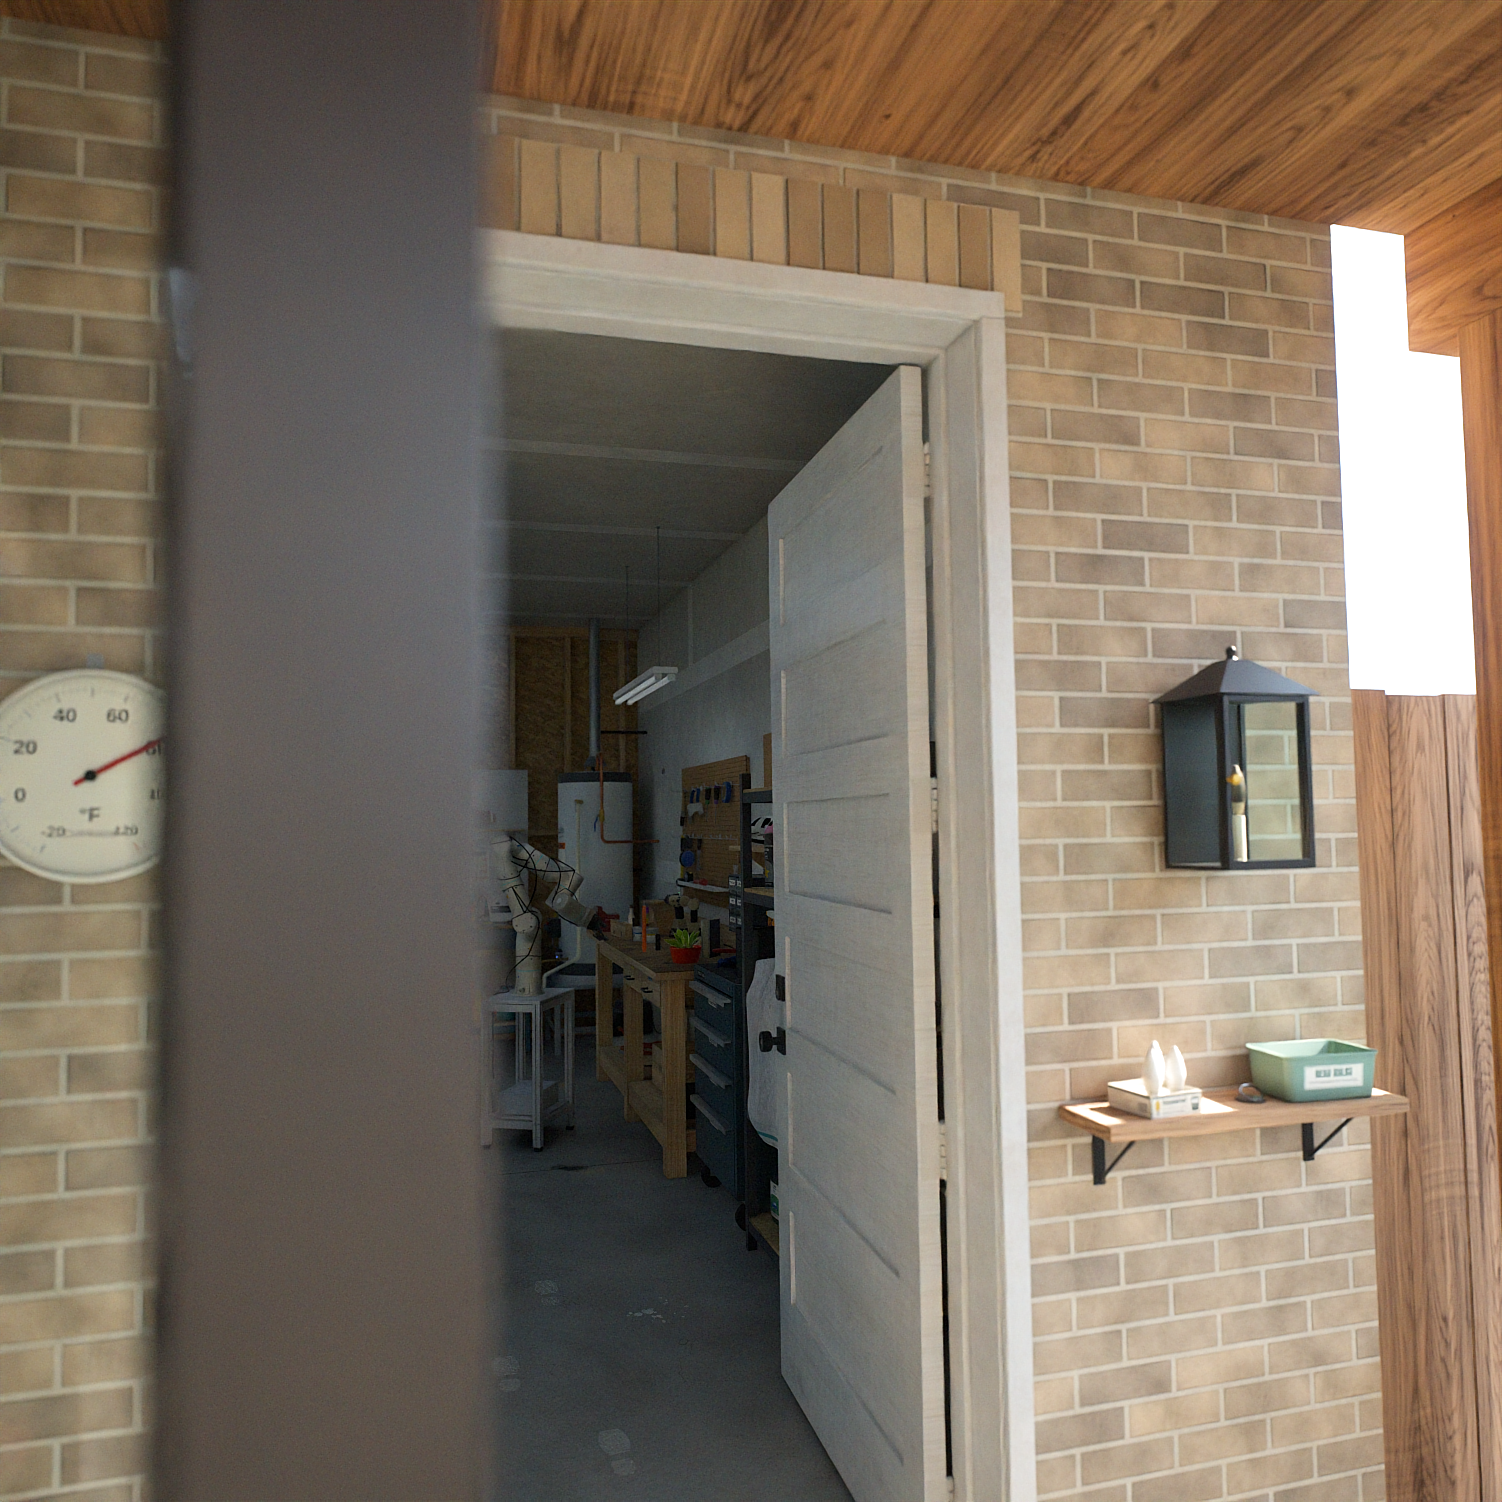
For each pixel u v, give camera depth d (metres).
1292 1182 2.247
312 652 0.290
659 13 1.749
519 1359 3.372
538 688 8.734
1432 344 2.402
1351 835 2.332
